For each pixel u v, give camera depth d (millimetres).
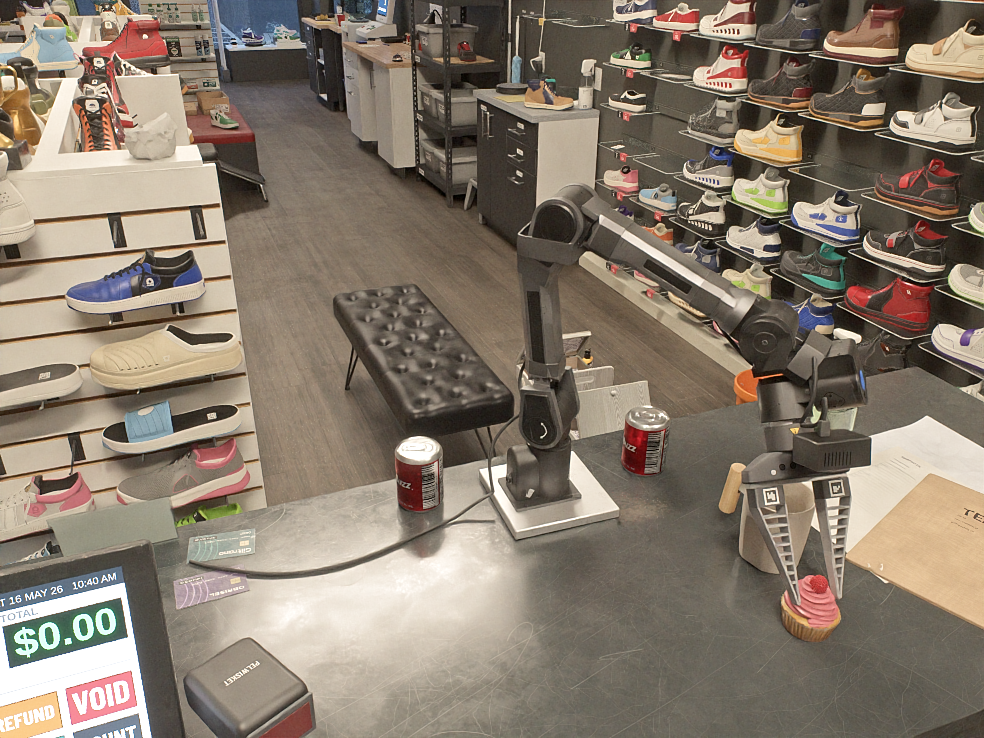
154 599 699
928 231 2742
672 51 3990
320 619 991
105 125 1808
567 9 4879
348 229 5649
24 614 668
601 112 4708
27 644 668
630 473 1264
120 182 1577
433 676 916
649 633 974
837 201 3059
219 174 6355
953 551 1102
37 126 2018
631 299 4543
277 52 11240
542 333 1065
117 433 1733
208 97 7155
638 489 1227
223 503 1960
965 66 2447
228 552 1096
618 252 975
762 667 931
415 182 6741
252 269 4959
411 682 908
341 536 1127
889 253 2803
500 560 1086
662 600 1022
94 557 686
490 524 1152
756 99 3270
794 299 3483
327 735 849
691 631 977
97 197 1574
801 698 894
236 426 1789
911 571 1065
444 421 2649
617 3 4362
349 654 943
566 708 879
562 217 965
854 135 3046
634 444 1233
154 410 1723
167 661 701
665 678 915
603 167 4790
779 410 962
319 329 4210
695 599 1024
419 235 5545
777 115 3398
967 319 2739
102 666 685
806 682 913
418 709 877
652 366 3864
